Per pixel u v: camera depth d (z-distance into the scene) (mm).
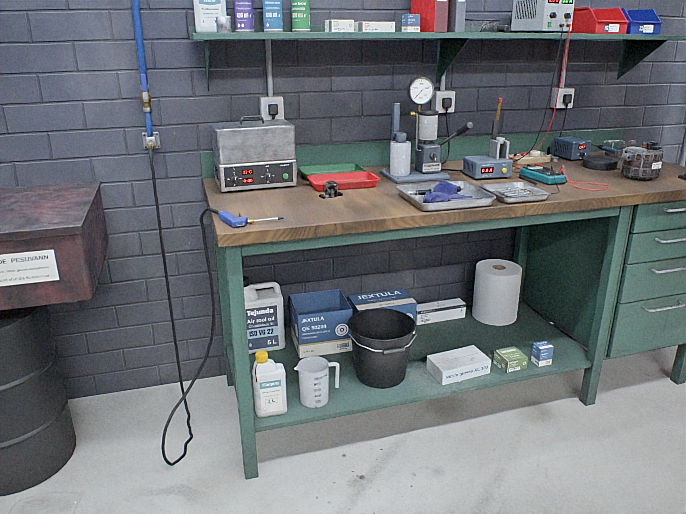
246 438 1850
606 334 2171
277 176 1979
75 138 2005
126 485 1881
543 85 2476
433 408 2276
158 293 2291
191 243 2260
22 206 1706
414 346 2344
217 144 1881
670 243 2086
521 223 1883
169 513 1770
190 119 2099
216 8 1884
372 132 2322
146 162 2105
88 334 2263
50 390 1867
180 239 2242
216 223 1635
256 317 2238
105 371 2338
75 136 2003
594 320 2176
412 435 2122
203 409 2274
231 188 1941
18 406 1763
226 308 2297
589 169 2278
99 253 1821
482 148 2461
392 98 2297
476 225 1834
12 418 1758
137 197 2138
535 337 2407
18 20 1831
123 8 1910
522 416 2222
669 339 2266
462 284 2713
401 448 2055
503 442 2080
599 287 2130
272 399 1888
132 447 2059
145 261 2231
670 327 2244
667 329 2242
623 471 1929
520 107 2480
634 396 2335
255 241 1586
